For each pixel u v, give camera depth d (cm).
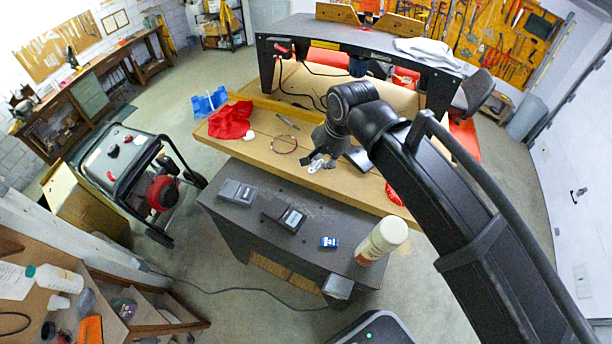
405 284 119.3
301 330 104.1
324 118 73.9
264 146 70.5
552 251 112.2
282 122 78.0
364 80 30.9
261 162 66.7
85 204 98.0
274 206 59.0
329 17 74.0
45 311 31.9
